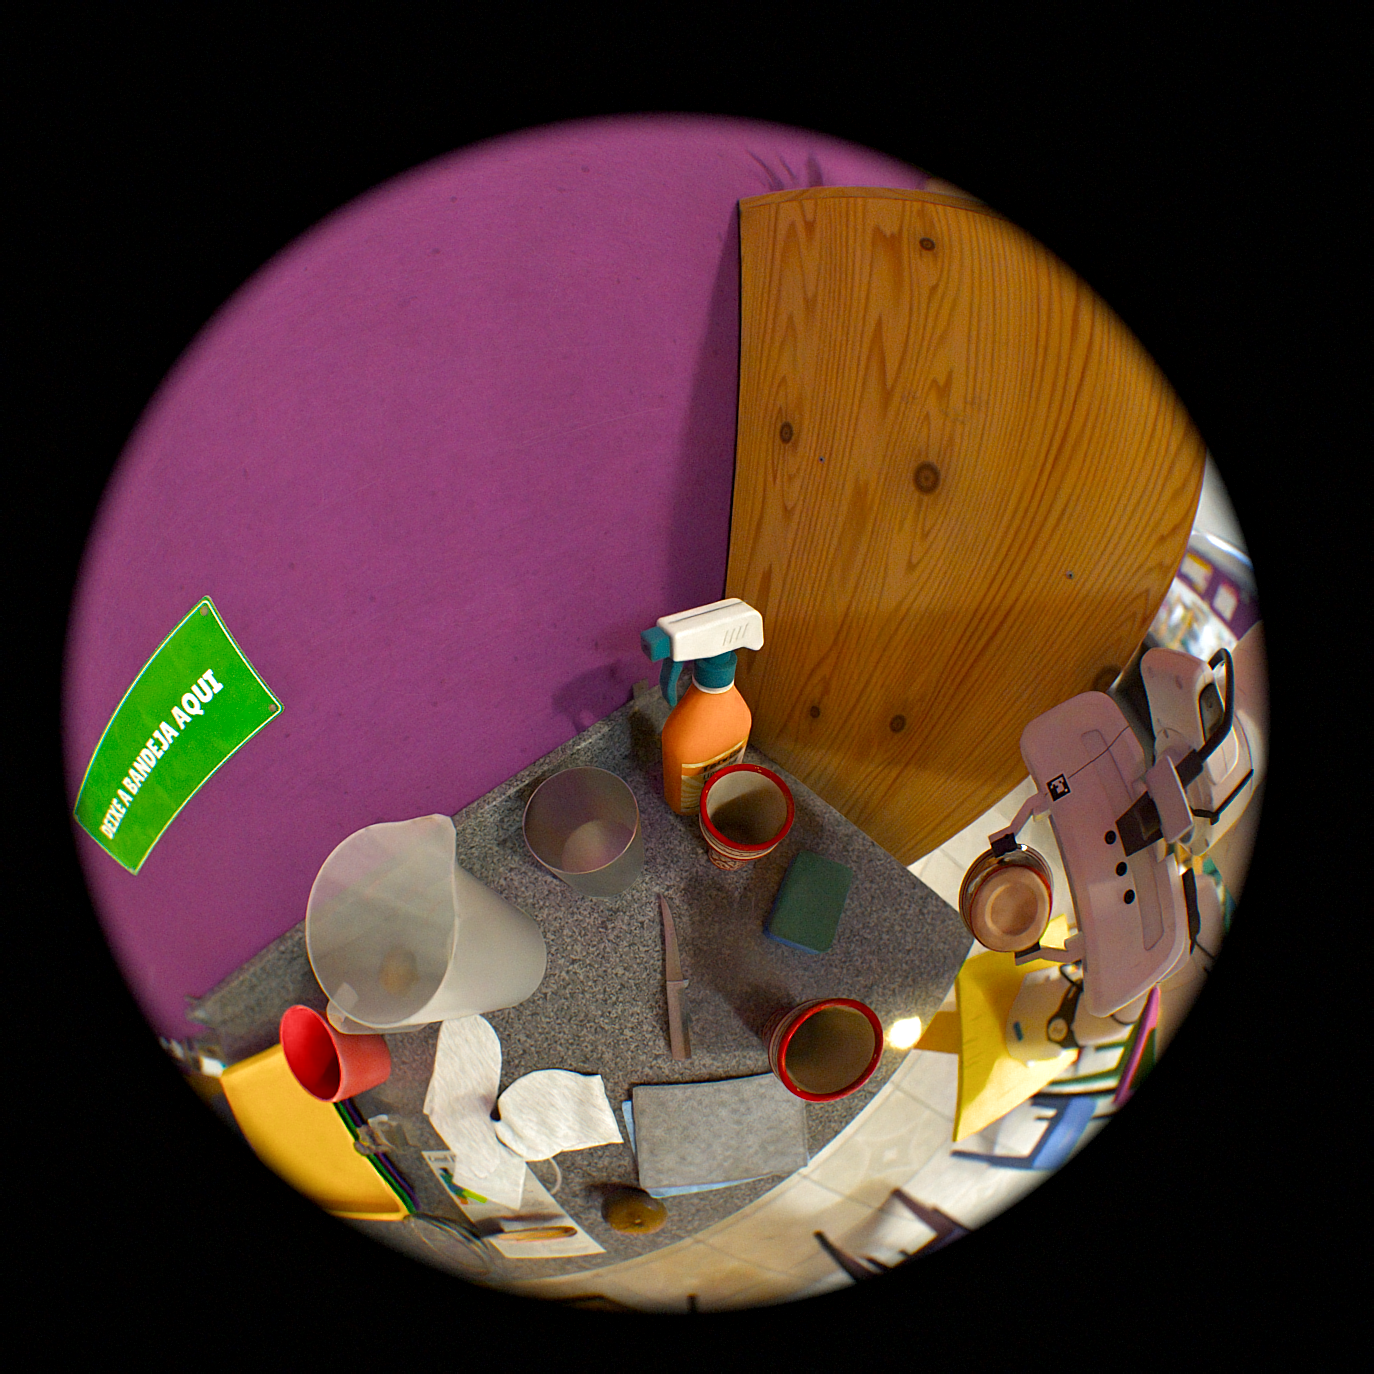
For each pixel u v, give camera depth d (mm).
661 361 189
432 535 178
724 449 287
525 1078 200
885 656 296
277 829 173
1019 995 254
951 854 1174
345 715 193
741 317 183
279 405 58
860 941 286
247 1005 132
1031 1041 167
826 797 470
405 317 73
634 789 421
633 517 276
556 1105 181
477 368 125
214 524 64
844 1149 453
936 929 278
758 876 345
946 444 152
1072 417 61
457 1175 93
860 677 332
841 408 193
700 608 232
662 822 392
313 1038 136
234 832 137
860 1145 448
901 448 180
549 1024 243
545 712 341
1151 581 65
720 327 187
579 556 266
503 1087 190
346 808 224
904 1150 366
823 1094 127
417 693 232
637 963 289
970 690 238
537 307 113
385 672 204
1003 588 176
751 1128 163
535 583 254
